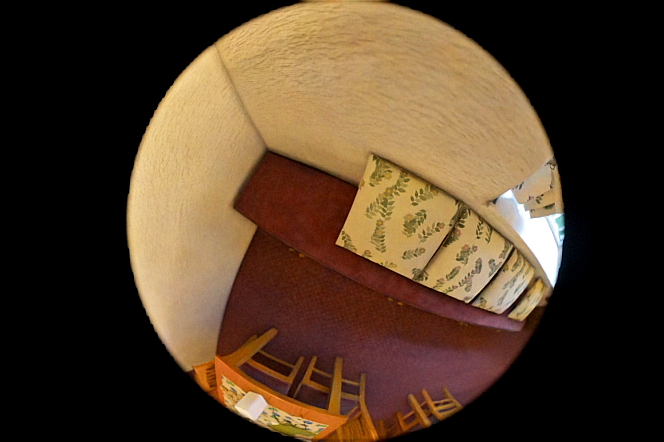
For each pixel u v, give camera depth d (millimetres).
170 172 353
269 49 245
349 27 158
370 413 766
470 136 293
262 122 687
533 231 385
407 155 515
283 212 841
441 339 1012
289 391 872
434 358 959
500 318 624
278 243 1251
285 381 610
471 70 133
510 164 252
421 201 555
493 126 213
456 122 288
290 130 680
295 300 1141
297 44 230
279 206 849
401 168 583
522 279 456
